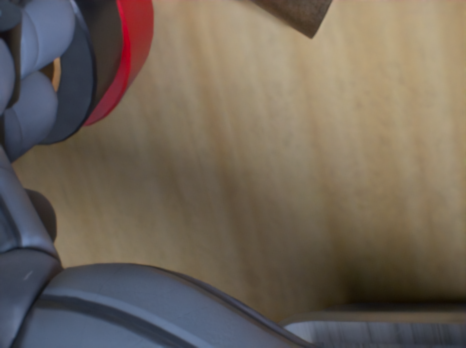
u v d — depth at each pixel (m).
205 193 0.377
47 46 0.186
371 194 0.352
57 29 0.188
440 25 0.315
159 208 0.388
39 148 0.395
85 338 0.120
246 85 0.349
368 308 0.363
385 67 0.328
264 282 0.386
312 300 0.382
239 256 0.385
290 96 0.345
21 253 0.133
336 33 0.329
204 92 0.357
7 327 0.127
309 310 0.385
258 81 0.347
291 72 0.341
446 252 0.352
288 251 0.376
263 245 0.378
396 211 0.351
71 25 0.192
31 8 0.185
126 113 0.373
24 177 0.404
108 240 0.404
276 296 0.387
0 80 0.171
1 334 0.127
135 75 0.351
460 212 0.343
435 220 0.348
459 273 0.354
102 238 0.405
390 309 0.359
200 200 0.379
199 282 0.123
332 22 0.327
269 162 0.360
